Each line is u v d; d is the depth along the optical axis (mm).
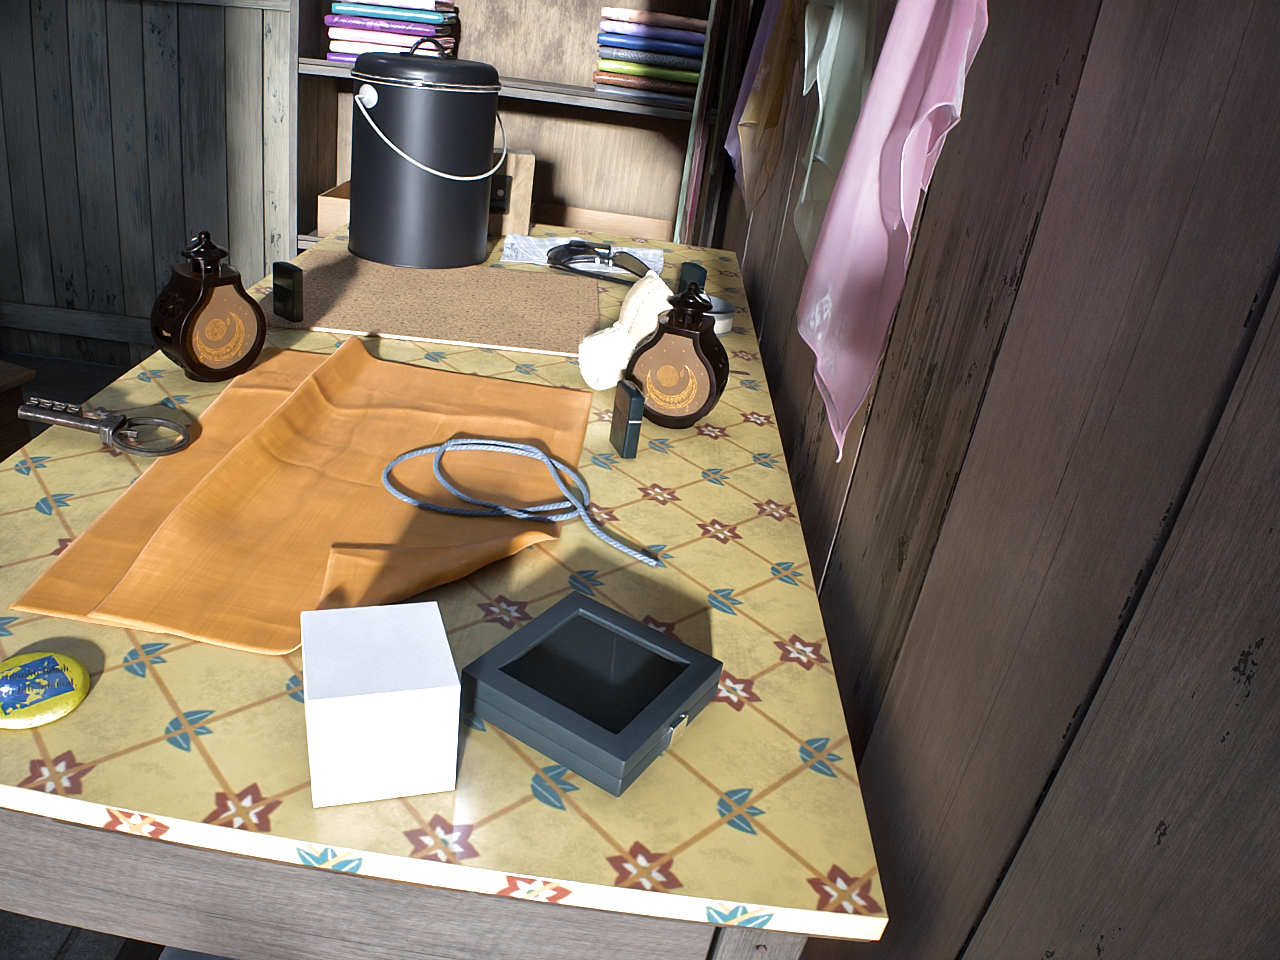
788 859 424
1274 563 224
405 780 422
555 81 2126
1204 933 225
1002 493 402
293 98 1920
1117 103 337
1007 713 366
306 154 2030
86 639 491
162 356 843
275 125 2298
